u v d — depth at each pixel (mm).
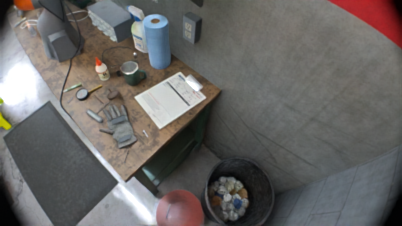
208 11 734
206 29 804
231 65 839
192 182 1552
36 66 960
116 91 884
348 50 480
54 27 876
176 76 1002
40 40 1072
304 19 514
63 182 1424
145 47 1039
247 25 657
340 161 740
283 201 1134
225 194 1315
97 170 1512
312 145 801
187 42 949
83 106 858
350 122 606
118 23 1027
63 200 1351
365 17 403
